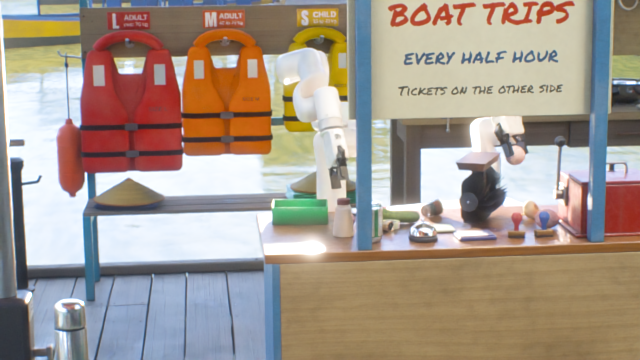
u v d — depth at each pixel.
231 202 6.381
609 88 3.739
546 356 3.822
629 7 6.615
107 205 6.217
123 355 5.479
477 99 3.707
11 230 2.151
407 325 3.763
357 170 3.672
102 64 6.243
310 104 4.137
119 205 6.169
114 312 6.080
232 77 6.347
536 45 3.695
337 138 4.030
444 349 3.787
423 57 3.669
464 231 3.869
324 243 3.798
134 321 5.941
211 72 6.332
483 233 3.842
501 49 3.687
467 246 3.748
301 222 4.025
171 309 6.115
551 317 3.802
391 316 3.753
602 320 3.819
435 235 3.821
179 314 6.037
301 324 3.730
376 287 3.732
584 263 3.781
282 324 3.725
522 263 3.763
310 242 3.812
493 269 3.757
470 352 3.797
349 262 3.711
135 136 6.330
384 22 3.640
